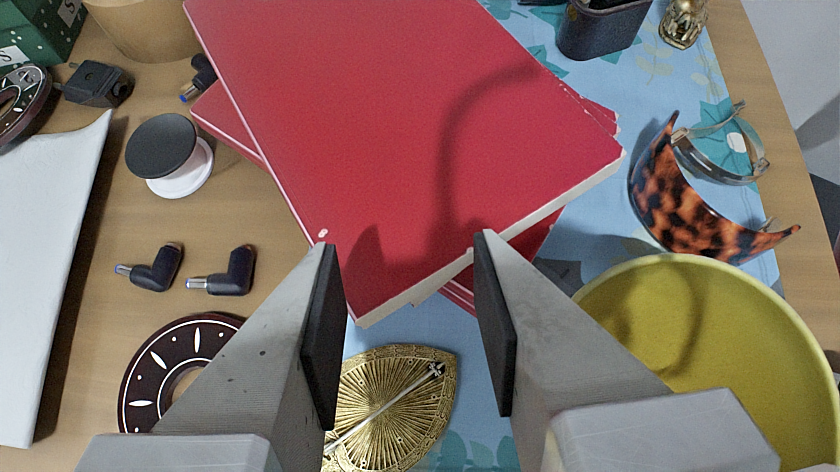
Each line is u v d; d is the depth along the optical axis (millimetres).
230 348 65
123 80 256
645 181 207
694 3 242
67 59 277
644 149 220
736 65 262
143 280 204
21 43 254
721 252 189
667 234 201
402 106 170
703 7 248
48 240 210
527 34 271
